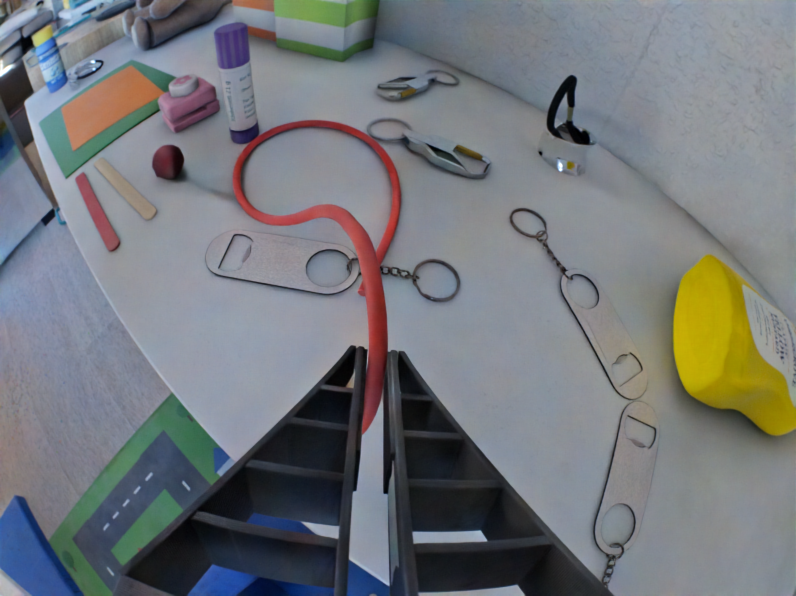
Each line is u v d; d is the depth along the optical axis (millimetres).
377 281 101
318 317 176
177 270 177
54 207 1077
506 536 58
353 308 180
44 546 100
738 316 143
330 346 169
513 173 251
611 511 141
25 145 1262
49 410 711
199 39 341
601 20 223
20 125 1141
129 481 687
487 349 179
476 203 229
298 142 239
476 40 314
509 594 119
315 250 192
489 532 63
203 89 228
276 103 264
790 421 131
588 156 284
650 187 282
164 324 161
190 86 219
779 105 152
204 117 246
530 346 182
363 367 97
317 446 72
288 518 62
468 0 282
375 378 101
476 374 171
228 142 234
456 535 133
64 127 235
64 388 760
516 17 270
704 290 177
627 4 196
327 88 282
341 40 291
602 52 246
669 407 173
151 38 318
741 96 178
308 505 60
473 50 325
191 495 713
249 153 229
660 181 293
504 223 223
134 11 327
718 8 139
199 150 227
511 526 57
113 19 342
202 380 151
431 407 87
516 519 56
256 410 149
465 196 231
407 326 179
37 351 786
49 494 586
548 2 240
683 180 274
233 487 53
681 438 164
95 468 678
